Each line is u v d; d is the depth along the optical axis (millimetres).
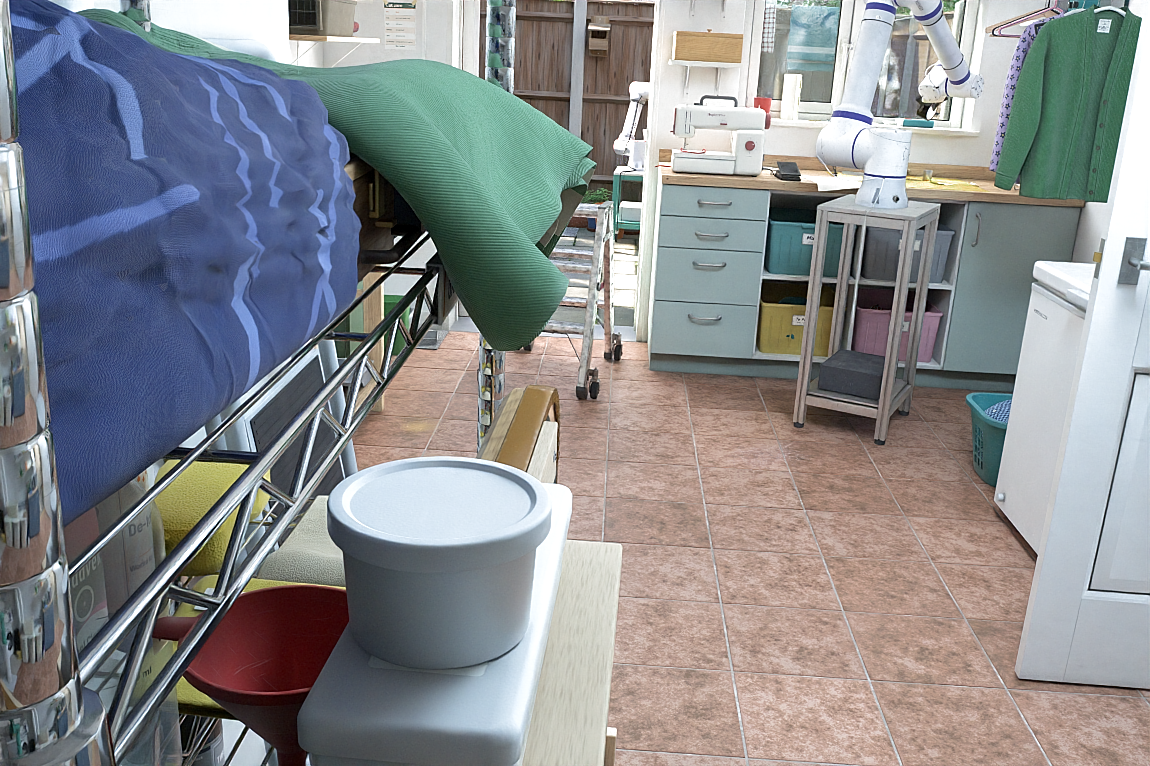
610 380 4684
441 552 309
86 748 201
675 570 2988
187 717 986
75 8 933
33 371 181
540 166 850
